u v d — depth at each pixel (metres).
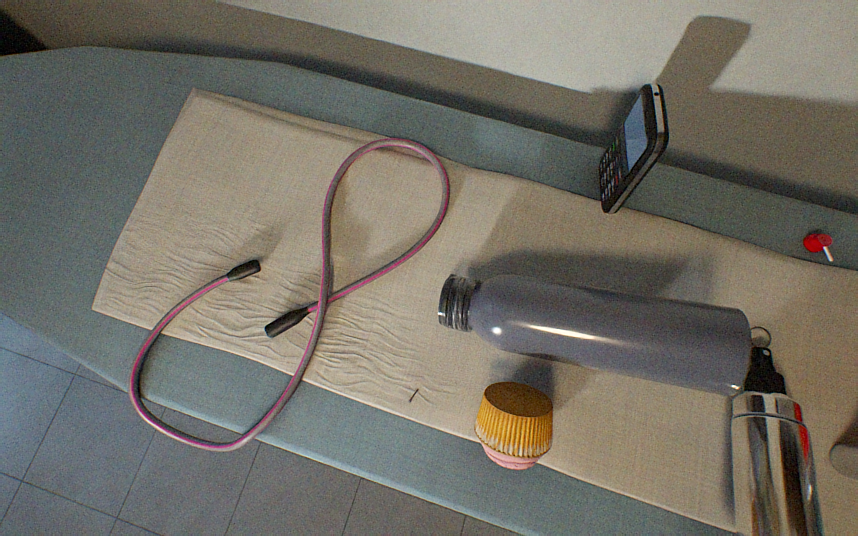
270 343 0.395
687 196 0.422
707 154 0.505
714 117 0.446
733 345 0.292
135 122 0.458
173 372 0.393
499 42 0.439
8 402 1.267
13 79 0.475
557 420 0.372
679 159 0.531
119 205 0.435
